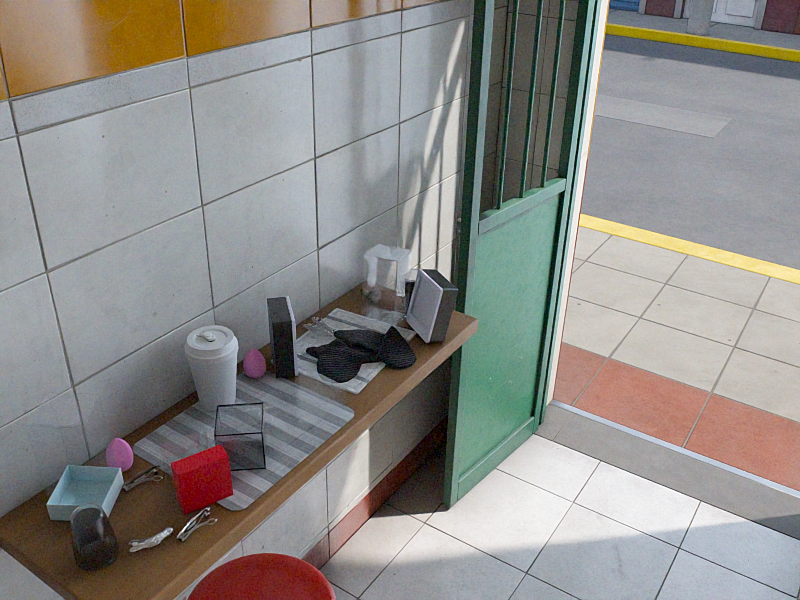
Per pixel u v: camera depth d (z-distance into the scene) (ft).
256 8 4.205
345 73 5.042
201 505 3.800
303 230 5.157
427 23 5.687
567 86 6.662
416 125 5.977
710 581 6.690
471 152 5.672
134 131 3.763
